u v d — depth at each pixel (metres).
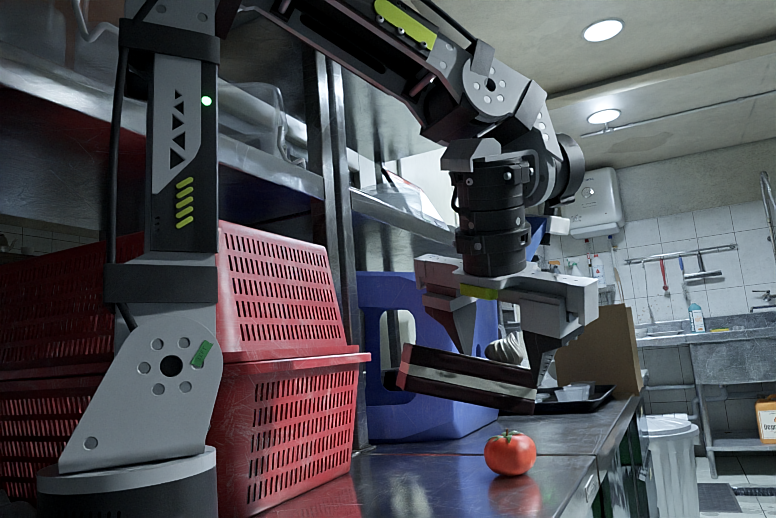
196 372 0.307
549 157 0.469
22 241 3.560
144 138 0.576
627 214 4.383
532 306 0.449
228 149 0.681
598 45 2.800
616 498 1.238
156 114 0.323
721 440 3.537
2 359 0.645
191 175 0.328
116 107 0.311
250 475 0.531
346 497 0.582
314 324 0.676
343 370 0.687
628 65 3.036
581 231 4.215
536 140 0.471
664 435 2.328
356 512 0.523
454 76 0.439
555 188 0.486
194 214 0.324
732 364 3.357
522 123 0.455
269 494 0.558
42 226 3.704
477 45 0.446
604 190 4.140
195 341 0.310
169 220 0.317
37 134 0.543
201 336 0.312
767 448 3.242
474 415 0.956
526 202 0.498
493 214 0.454
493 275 0.468
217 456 0.510
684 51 2.924
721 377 3.376
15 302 0.662
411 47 0.421
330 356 0.635
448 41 0.443
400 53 0.471
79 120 0.522
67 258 0.638
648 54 2.929
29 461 0.618
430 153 2.552
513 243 0.457
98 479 0.268
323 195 0.863
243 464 0.522
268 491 0.555
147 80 0.385
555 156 0.469
